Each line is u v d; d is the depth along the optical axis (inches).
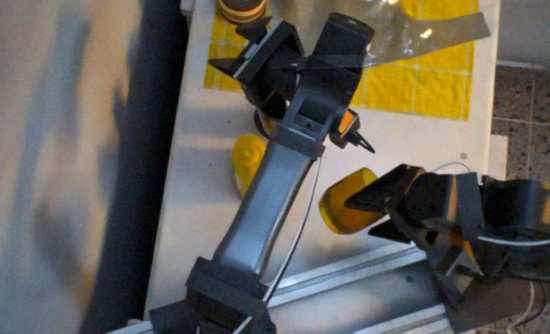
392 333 53.91
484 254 49.33
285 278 54.29
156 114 74.70
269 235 36.35
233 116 58.28
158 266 55.91
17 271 39.71
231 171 57.42
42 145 41.11
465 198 38.17
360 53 38.72
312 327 55.20
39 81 39.27
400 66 59.25
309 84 37.20
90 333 58.44
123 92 58.98
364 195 44.93
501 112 94.06
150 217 79.09
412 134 58.21
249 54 41.25
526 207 37.51
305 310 55.44
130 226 68.90
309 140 36.72
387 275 56.04
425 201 38.64
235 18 58.42
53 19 40.18
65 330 50.92
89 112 49.81
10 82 35.28
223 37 59.50
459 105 58.69
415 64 59.30
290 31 41.57
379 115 58.47
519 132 93.58
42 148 41.17
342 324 55.28
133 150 65.77
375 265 54.57
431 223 38.68
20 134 37.50
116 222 62.66
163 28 72.37
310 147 36.72
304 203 57.01
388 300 55.68
